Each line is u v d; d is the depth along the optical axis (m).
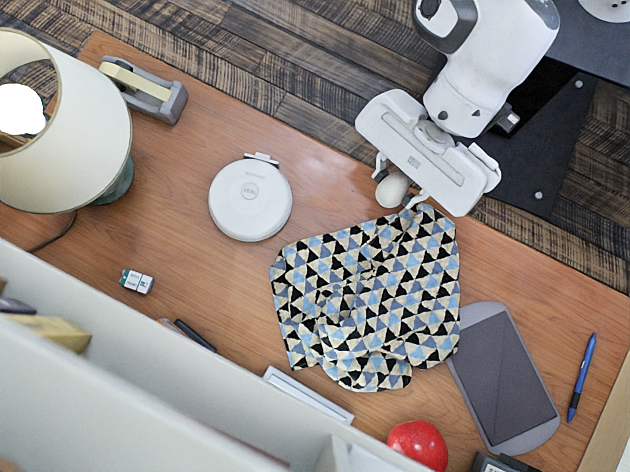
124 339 0.527
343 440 0.509
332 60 1.872
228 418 0.518
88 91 0.749
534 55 0.745
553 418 0.981
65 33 1.884
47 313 0.531
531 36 0.727
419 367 0.971
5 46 0.767
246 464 0.244
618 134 1.838
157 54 1.874
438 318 0.964
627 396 0.985
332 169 1.042
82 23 1.889
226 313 1.007
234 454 0.246
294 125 1.842
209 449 0.245
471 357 0.985
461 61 0.781
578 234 1.795
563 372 0.993
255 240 1.012
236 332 1.003
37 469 0.244
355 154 1.829
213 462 0.244
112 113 0.796
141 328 0.529
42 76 1.864
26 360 0.250
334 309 0.957
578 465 0.973
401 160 0.889
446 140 0.872
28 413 0.247
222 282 1.014
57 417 0.247
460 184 0.858
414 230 1.000
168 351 0.526
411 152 0.877
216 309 1.008
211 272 1.017
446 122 0.807
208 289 1.013
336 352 0.943
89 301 0.532
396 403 0.986
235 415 0.518
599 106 1.851
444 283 0.993
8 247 0.539
